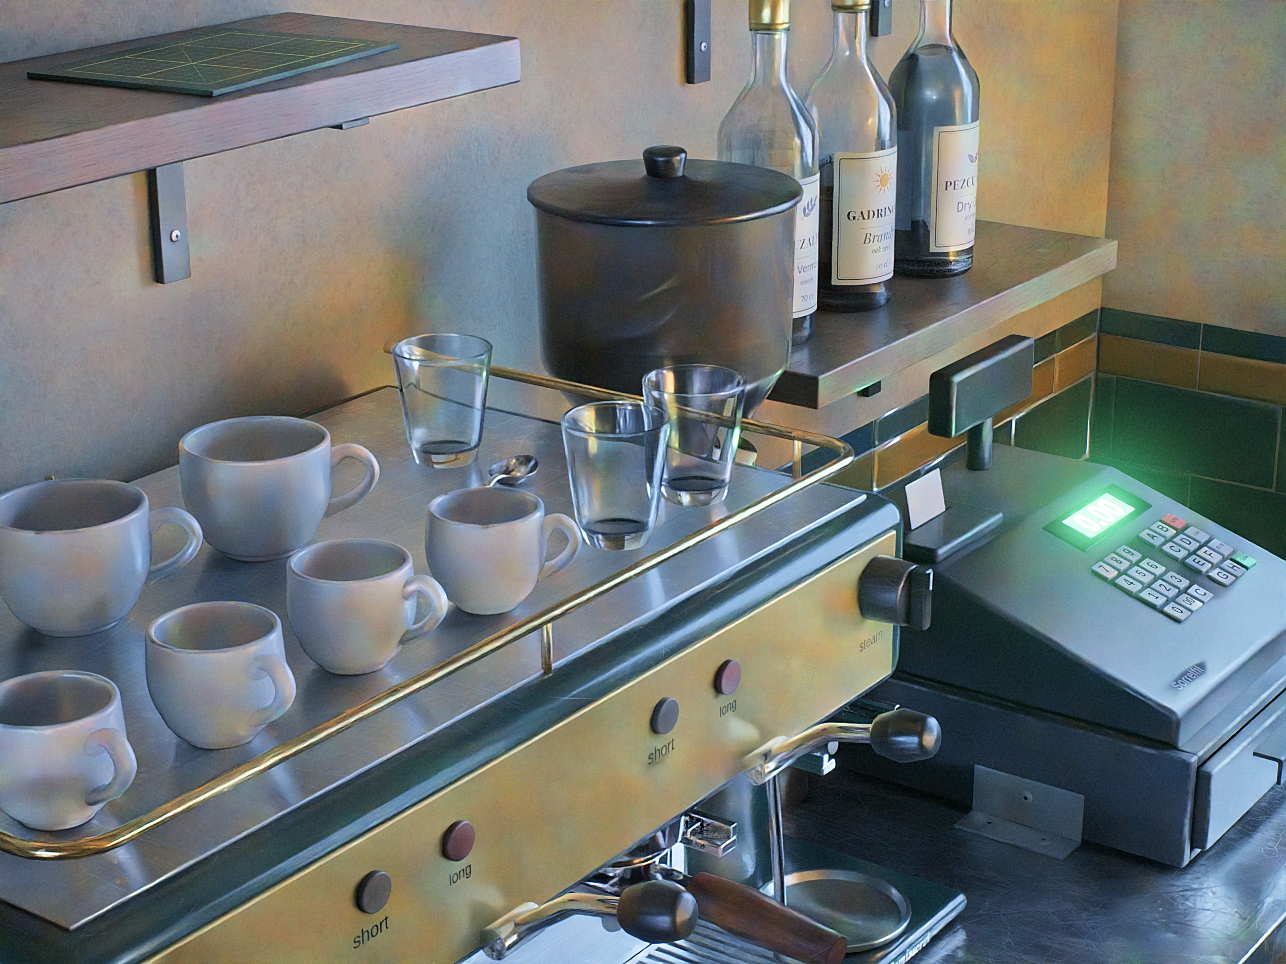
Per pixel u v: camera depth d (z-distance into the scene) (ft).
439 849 3.682
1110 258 7.398
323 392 5.539
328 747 3.672
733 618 4.289
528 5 5.877
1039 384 8.721
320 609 3.841
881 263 6.609
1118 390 9.078
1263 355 8.692
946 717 6.537
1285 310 8.591
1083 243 7.378
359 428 5.149
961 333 6.671
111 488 4.192
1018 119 8.164
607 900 3.665
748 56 6.722
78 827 3.428
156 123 4.066
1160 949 5.876
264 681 3.618
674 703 4.137
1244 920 6.005
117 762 3.325
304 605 3.855
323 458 4.376
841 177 6.492
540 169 6.044
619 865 4.333
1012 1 7.961
